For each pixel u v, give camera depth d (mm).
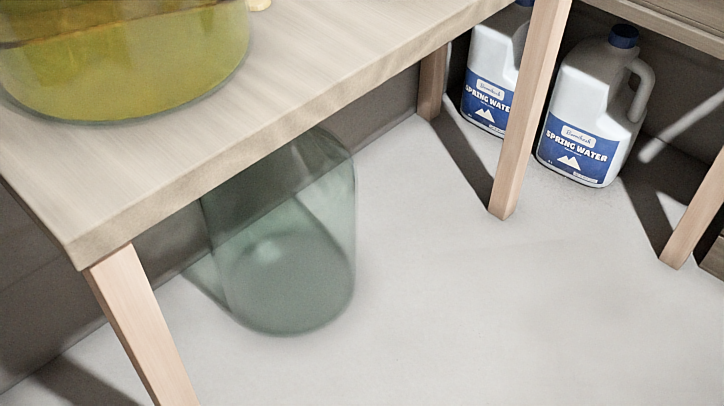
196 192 509
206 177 508
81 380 960
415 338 1012
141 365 599
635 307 1055
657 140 1342
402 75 1281
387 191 1235
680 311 1050
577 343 1008
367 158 1299
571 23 1347
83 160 495
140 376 653
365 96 1225
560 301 1062
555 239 1154
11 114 533
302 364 980
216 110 538
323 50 601
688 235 1050
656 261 1121
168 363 630
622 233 1165
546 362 985
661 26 894
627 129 1152
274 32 622
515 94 993
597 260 1122
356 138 1281
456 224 1178
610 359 989
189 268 1105
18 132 518
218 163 510
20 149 504
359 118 1250
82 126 523
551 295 1070
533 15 891
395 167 1282
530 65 942
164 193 483
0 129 520
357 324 1030
